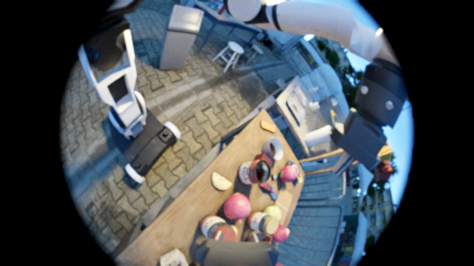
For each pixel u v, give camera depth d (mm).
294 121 806
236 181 446
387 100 51
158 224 228
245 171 418
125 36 148
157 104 1062
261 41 4119
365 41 64
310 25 101
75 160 299
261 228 425
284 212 526
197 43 1724
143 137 757
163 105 1102
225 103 1625
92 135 509
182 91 1290
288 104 792
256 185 495
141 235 175
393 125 51
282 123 1532
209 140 1310
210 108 1454
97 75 571
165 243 207
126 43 165
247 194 453
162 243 201
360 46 77
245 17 135
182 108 1227
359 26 55
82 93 421
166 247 201
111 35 88
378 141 80
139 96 409
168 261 150
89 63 89
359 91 99
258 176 473
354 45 81
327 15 67
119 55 167
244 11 126
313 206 895
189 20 732
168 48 911
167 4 1634
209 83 1582
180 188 776
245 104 1866
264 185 497
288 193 591
